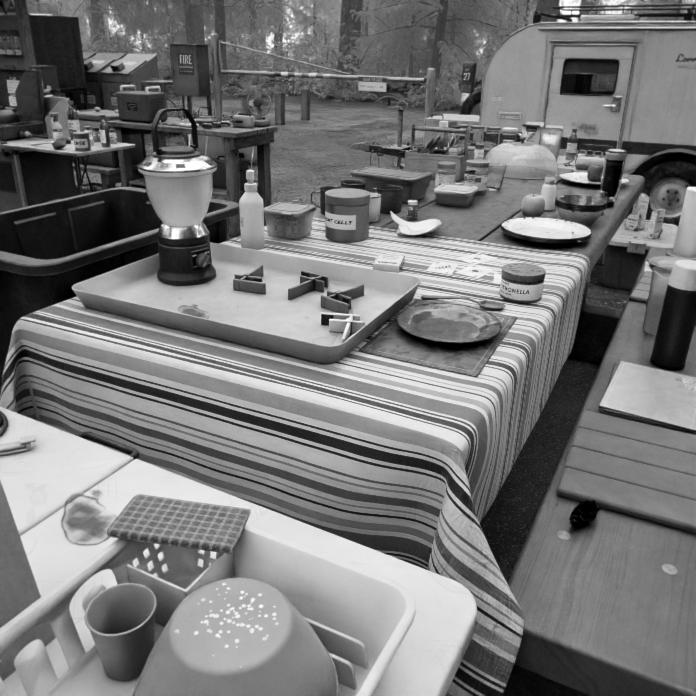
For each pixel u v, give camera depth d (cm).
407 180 229.7
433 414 100.0
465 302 144.6
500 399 108.4
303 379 109.2
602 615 105.5
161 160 139.3
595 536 122.6
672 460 142.6
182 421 118.3
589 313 298.4
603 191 220.5
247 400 108.7
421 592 85.3
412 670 74.6
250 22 2895.5
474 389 107.7
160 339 122.8
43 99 443.6
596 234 200.3
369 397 104.2
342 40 1869.2
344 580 74.3
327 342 122.8
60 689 69.0
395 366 115.1
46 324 128.3
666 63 537.3
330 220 185.5
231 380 109.6
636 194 271.0
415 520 105.0
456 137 287.1
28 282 145.5
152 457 126.1
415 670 74.6
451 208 228.6
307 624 66.2
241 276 149.2
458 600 84.1
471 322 132.1
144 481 105.6
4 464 109.0
